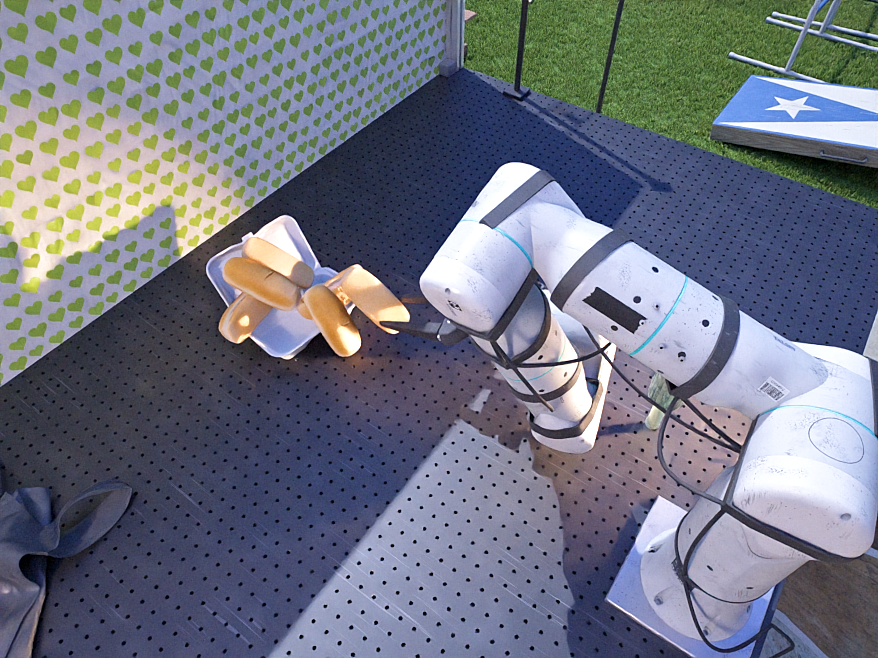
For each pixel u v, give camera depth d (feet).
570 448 3.147
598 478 3.345
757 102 10.474
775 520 1.923
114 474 3.378
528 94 5.893
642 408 3.629
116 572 3.040
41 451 3.471
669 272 2.086
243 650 2.812
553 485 3.321
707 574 2.464
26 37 3.030
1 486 3.332
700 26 13.079
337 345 3.755
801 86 10.638
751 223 4.678
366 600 2.948
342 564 3.058
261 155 4.672
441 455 3.440
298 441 3.535
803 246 4.512
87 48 3.288
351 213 4.782
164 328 4.046
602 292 2.057
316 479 3.351
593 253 2.056
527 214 2.153
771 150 10.133
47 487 3.331
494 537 3.143
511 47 12.501
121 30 3.393
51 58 3.165
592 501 3.261
